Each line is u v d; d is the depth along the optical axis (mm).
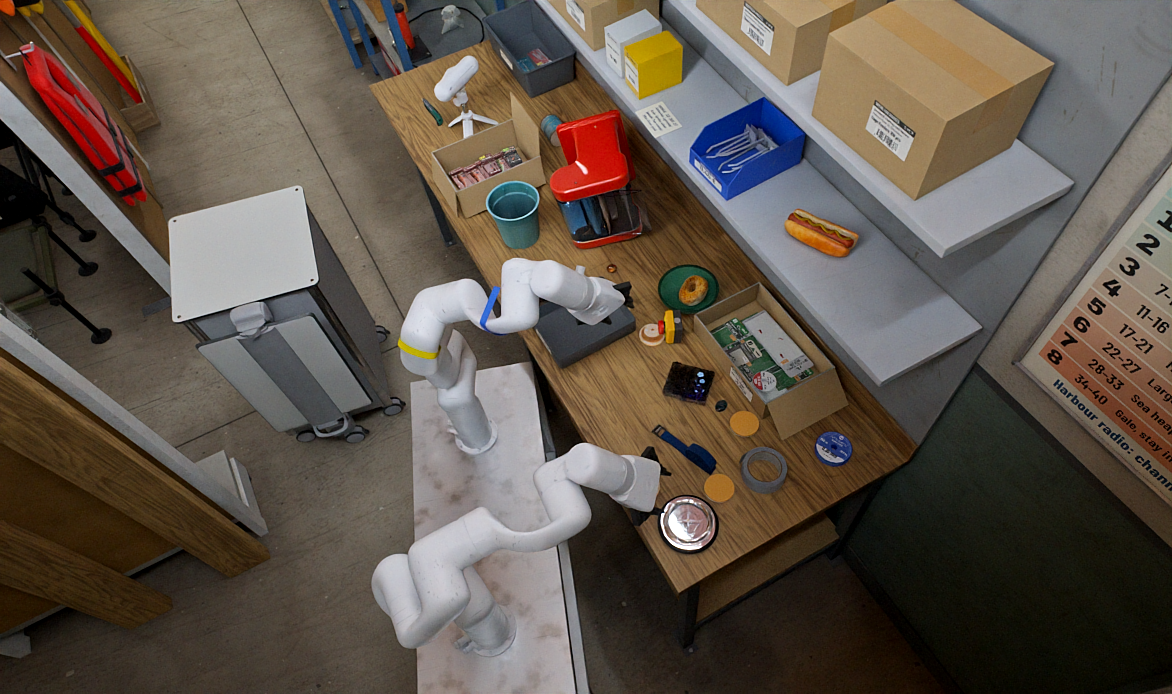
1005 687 2113
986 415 1637
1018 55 1113
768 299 2192
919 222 1159
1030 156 1212
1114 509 1440
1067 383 1382
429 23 3598
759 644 2566
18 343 1818
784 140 1770
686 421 2071
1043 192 1172
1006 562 1827
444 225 3522
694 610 2207
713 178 1725
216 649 2689
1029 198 1168
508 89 2856
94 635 2750
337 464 3032
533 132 2453
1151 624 1503
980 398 1628
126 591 2563
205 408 3214
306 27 4570
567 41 2786
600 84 2700
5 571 2218
